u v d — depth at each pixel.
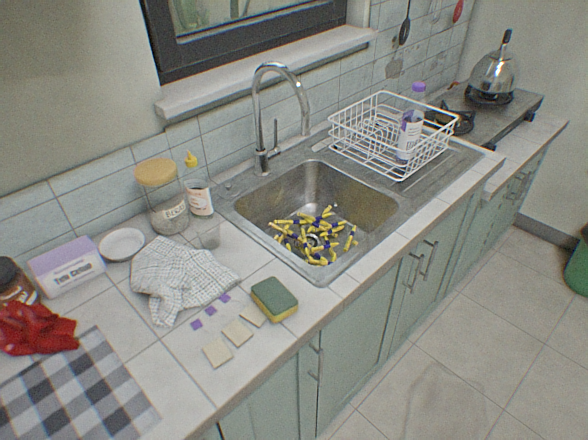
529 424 1.474
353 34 1.358
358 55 1.446
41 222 0.918
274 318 0.806
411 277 1.273
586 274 1.831
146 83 0.945
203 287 0.885
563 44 1.706
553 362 1.656
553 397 1.547
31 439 0.662
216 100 1.052
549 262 2.072
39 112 0.815
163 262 0.922
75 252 0.886
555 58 1.751
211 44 1.076
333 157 1.304
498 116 1.625
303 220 1.269
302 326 0.818
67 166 0.907
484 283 1.976
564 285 1.957
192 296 0.866
